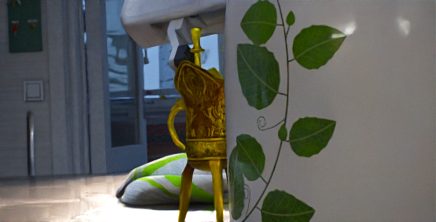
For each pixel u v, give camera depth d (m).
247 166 0.492
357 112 0.449
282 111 0.469
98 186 1.357
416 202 0.444
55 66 3.652
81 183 1.449
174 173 1.009
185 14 0.740
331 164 0.453
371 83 0.448
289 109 0.466
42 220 0.880
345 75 0.451
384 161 0.446
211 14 0.744
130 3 0.783
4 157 3.681
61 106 3.648
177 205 0.982
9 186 1.451
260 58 0.481
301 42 0.462
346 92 0.451
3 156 3.682
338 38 0.453
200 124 0.678
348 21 0.452
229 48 0.513
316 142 0.457
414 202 0.444
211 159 0.676
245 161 0.494
